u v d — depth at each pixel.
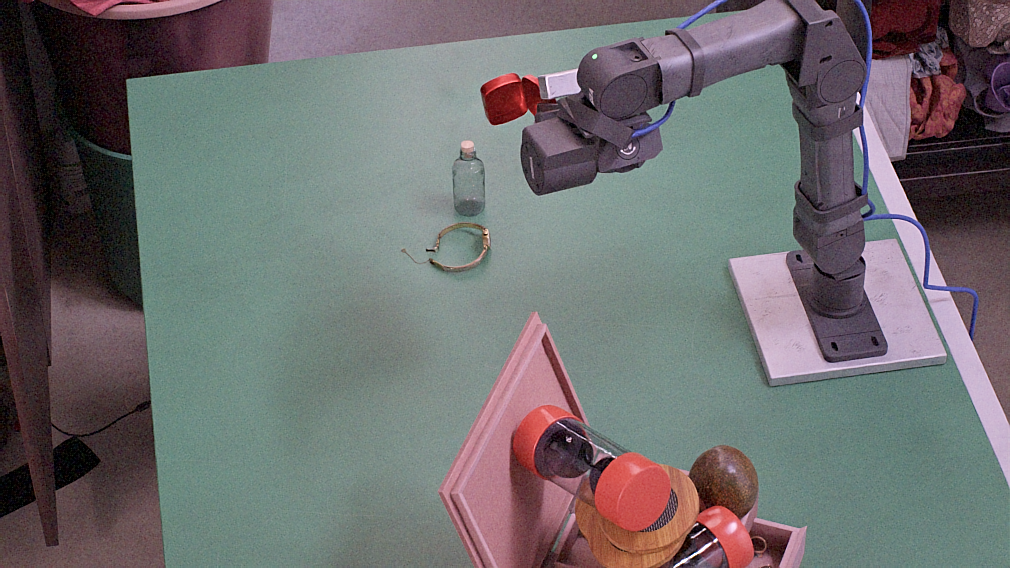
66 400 3.775
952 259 3.989
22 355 3.270
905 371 2.780
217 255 2.954
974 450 2.683
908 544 2.580
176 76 3.230
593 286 2.900
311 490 2.656
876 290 2.862
